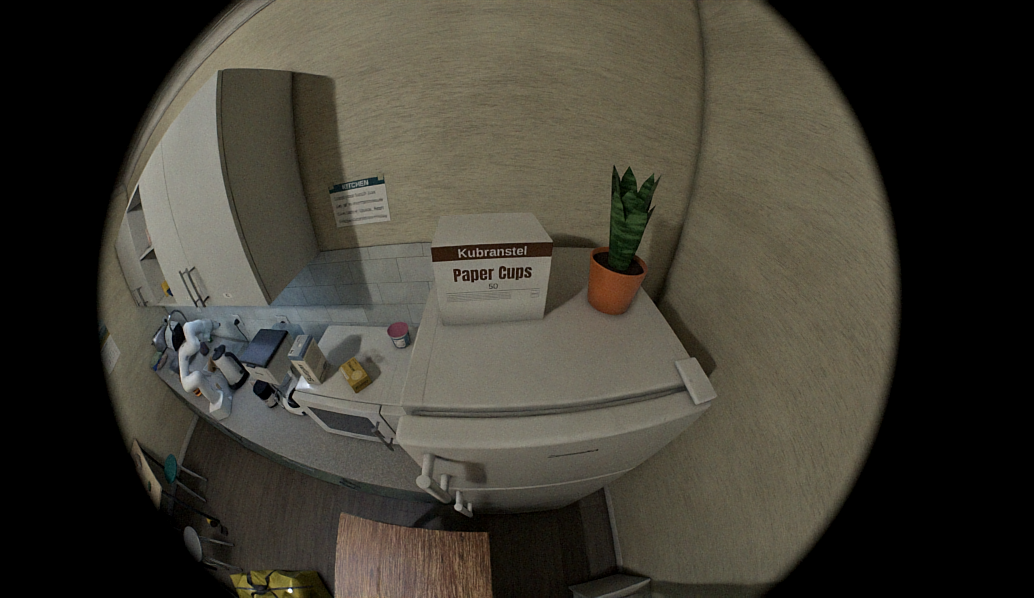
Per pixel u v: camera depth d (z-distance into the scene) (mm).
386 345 799
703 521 415
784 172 268
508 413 360
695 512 476
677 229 773
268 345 648
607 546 914
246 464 1021
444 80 490
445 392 371
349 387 650
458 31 392
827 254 187
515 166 658
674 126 543
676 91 464
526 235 427
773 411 325
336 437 739
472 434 320
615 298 484
